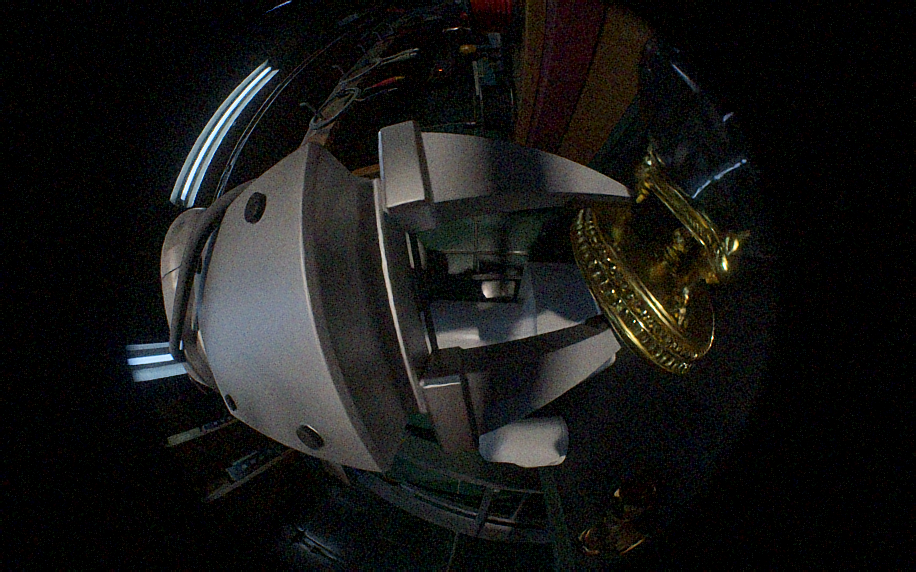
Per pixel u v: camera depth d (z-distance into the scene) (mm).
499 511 345
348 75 187
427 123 433
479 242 397
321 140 194
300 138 522
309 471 431
